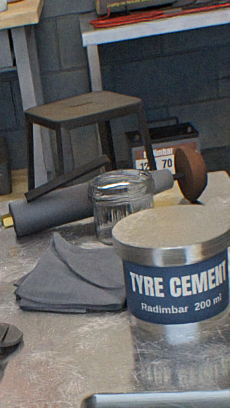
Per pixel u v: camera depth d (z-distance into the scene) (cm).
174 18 256.9
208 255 59.0
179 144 291.2
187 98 321.7
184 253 58.5
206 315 61.5
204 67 316.3
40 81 313.8
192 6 268.1
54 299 69.4
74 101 237.9
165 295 60.8
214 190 90.6
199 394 50.3
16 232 87.0
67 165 221.4
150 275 60.7
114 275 70.5
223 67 315.8
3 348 64.6
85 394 56.3
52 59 319.2
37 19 248.5
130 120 327.0
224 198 87.7
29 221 85.6
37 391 57.7
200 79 318.3
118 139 330.6
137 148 292.1
